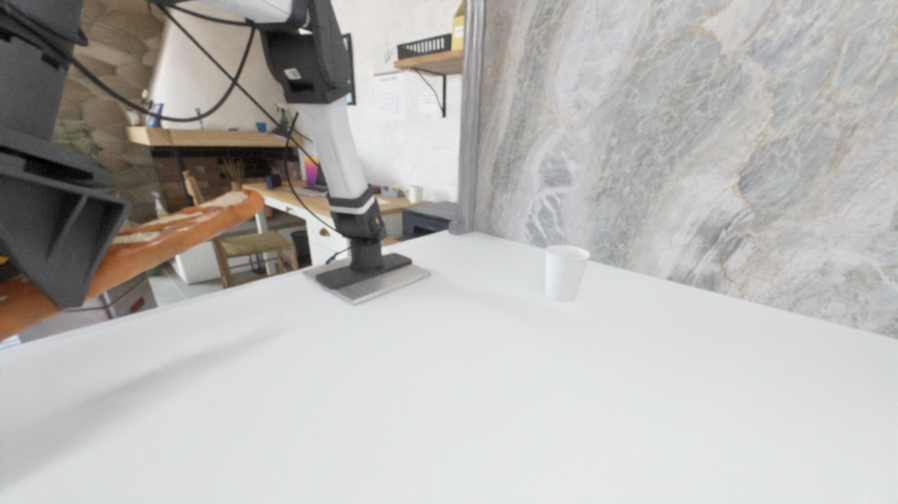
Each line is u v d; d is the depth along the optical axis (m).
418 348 0.451
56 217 0.200
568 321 0.534
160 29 2.674
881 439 0.336
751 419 0.354
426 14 1.643
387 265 0.682
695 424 0.345
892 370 0.444
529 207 0.889
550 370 0.418
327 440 0.310
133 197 2.818
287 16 0.365
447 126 1.741
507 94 0.845
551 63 0.754
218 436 0.310
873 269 0.518
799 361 0.456
